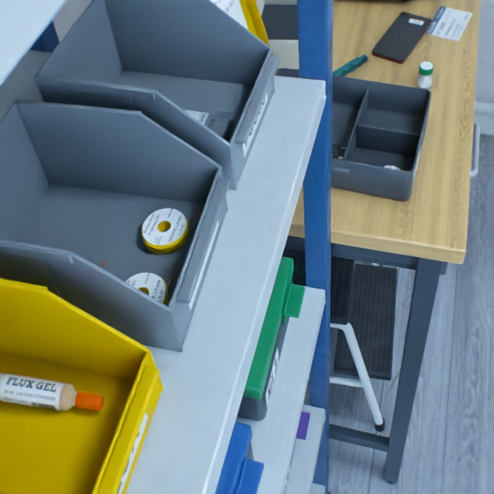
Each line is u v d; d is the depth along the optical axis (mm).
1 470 452
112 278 457
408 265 1108
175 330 487
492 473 1650
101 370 490
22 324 470
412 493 1636
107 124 557
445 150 1096
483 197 2250
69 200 619
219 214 531
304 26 676
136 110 582
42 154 607
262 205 602
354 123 1155
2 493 442
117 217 599
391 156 1093
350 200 1042
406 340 1192
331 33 698
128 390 483
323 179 824
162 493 439
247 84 709
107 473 396
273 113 686
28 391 468
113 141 570
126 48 725
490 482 1636
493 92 2365
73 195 623
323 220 878
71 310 435
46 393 466
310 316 957
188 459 452
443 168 1069
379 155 1097
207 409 475
